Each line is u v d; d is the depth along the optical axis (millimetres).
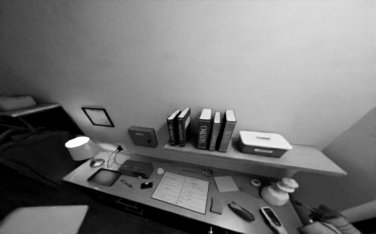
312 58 426
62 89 882
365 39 367
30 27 629
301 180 757
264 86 523
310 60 430
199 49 497
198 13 427
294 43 413
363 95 455
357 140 505
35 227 209
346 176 524
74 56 674
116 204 1173
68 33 597
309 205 676
